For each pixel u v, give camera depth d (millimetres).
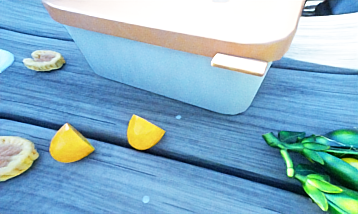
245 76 117
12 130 154
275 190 114
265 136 120
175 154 140
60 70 207
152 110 162
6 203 118
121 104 168
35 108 170
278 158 127
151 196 115
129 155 134
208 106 151
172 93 159
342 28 235
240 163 127
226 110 146
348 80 175
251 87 126
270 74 187
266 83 178
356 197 99
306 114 152
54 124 164
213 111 158
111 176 124
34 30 274
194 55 119
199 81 134
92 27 135
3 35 261
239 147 134
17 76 202
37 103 174
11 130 154
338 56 200
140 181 121
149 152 150
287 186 125
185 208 109
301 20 259
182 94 154
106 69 177
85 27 138
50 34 267
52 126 168
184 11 128
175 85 150
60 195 118
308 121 147
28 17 301
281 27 103
